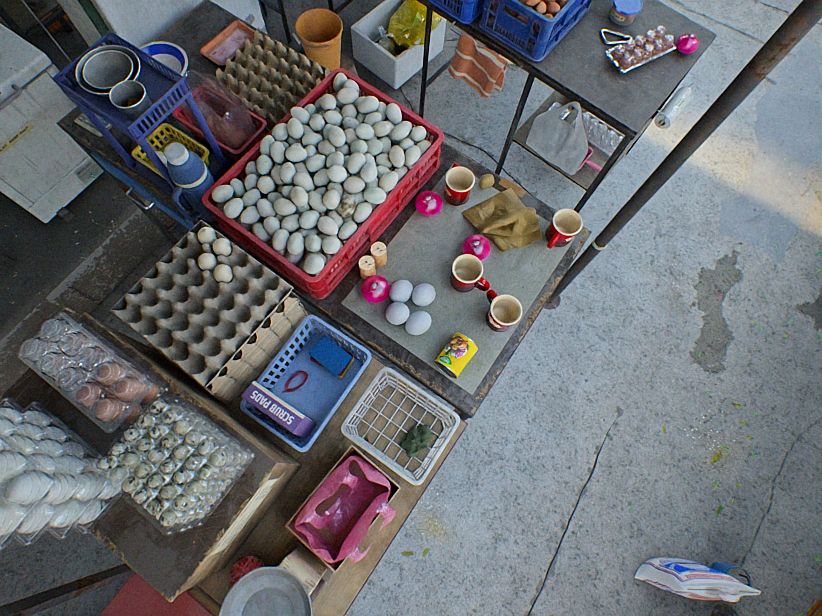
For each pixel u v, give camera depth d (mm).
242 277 1170
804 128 2841
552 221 1455
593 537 2077
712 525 2112
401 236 1509
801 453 2228
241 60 1681
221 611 944
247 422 1309
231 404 1326
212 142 1429
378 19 2799
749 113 2864
